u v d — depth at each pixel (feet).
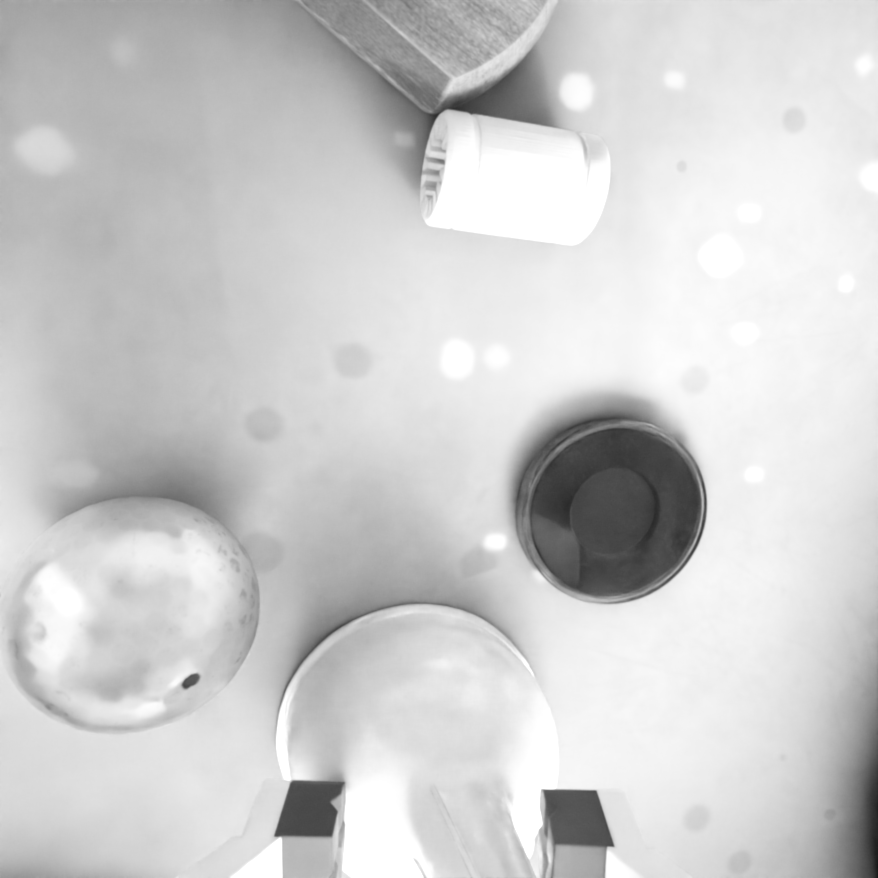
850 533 0.657
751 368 0.615
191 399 0.524
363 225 0.534
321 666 0.547
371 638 0.542
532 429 0.581
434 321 0.554
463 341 0.560
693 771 0.653
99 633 0.396
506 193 0.483
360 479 0.557
